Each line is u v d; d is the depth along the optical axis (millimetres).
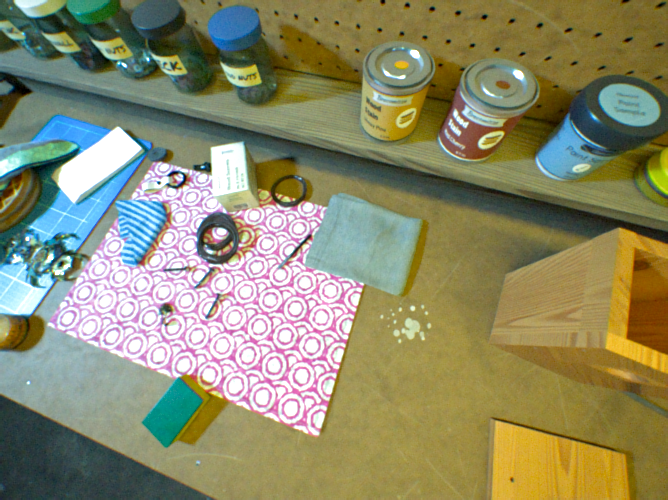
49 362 435
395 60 259
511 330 368
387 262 453
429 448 372
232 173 465
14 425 1213
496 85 242
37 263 486
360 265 454
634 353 223
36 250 496
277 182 522
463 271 455
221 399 405
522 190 295
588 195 282
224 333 434
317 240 476
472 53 273
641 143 218
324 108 339
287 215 502
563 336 275
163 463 380
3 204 497
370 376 407
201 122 549
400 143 315
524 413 381
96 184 539
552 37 240
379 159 325
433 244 474
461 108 253
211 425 394
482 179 300
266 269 468
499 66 249
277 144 535
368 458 372
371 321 434
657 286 292
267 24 313
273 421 392
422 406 390
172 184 538
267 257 476
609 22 219
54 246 496
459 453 369
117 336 440
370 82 252
